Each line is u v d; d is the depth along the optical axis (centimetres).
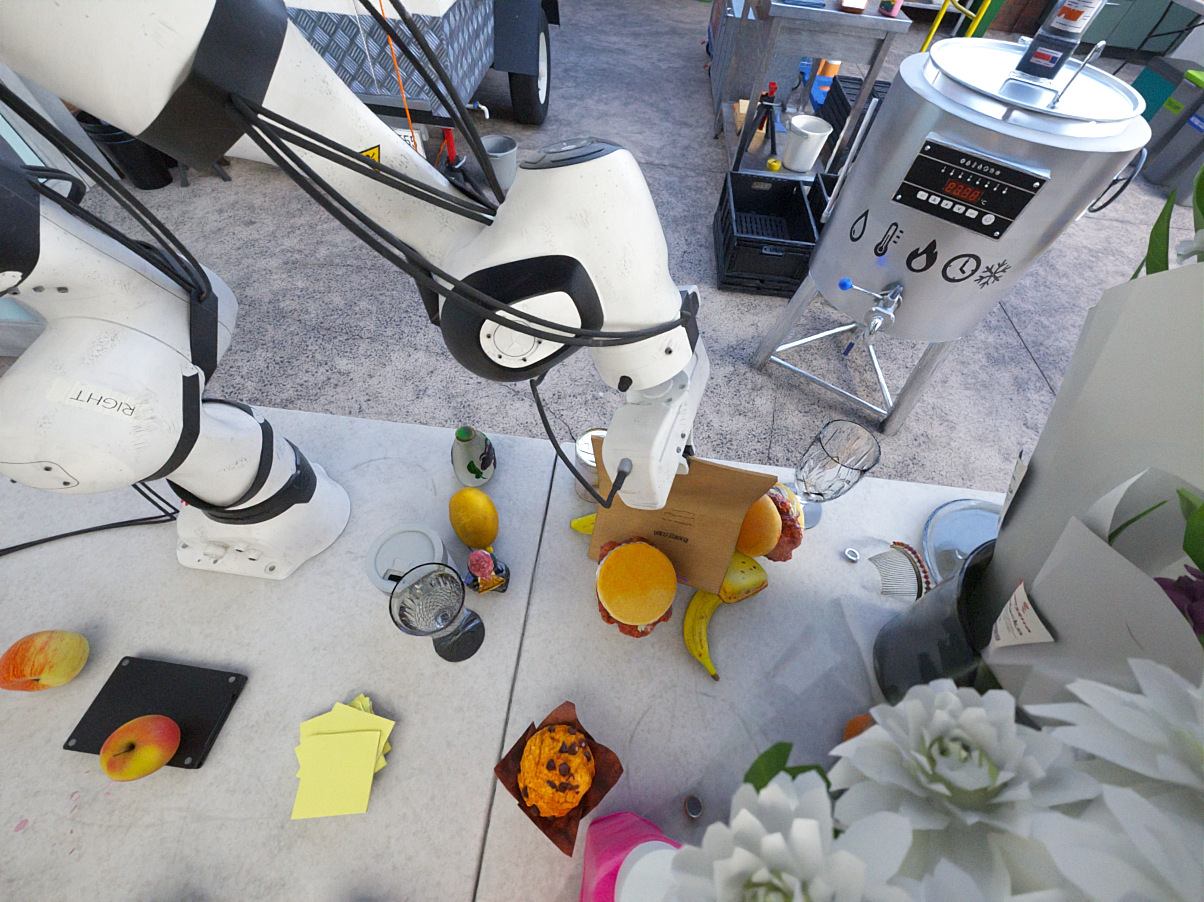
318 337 191.2
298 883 49.2
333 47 194.5
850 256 144.6
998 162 107.0
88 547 66.5
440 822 52.9
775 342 188.6
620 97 349.2
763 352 194.2
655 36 432.2
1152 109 390.7
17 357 173.5
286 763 54.7
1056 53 109.3
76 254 35.4
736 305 224.6
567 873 51.4
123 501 70.6
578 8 459.9
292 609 64.1
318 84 28.1
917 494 83.1
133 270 39.4
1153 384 33.6
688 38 436.7
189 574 65.6
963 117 107.8
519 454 81.0
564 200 29.2
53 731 54.6
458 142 291.1
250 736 55.9
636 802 55.4
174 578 65.1
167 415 41.5
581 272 31.3
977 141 108.1
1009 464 183.8
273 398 172.7
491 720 58.8
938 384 205.6
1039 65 111.9
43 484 36.5
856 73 420.9
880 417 192.0
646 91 359.4
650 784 56.5
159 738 50.1
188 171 249.6
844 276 148.8
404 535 59.2
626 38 422.7
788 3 197.0
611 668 63.3
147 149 227.0
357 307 202.8
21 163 32.6
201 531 61.2
